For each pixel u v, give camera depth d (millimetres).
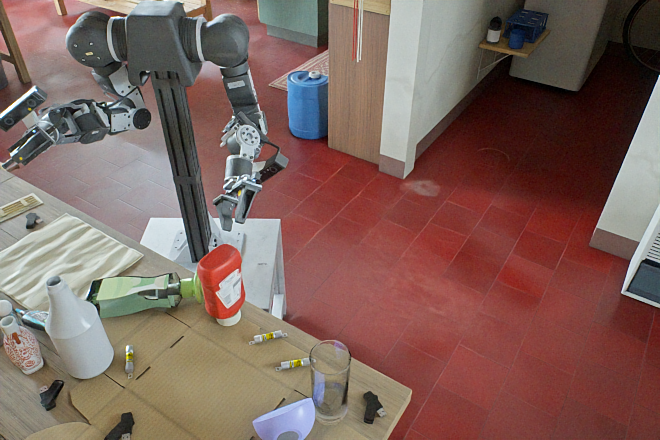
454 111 3273
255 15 4828
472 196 2714
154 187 2759
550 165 2942
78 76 3803
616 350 1976
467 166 2928
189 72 1216
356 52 2625
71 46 1180
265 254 1682
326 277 2262
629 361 1938
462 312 2116
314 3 4007
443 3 2521
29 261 1176
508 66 3981
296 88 2946
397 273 2283
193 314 1064
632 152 2102
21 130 3206
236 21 1202
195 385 938
